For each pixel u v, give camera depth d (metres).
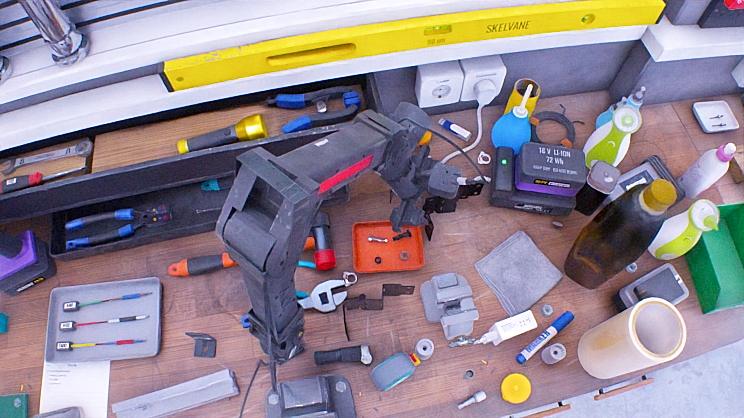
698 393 1.659
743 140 1.030
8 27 0.647
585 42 0.835
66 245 0.881
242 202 0.498
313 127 0.844
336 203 0.934
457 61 0.893
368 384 0.803
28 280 0.843
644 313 0.704
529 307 0.856
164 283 0.878
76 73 0.678
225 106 0.876
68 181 0.757
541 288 0.866
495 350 0.827
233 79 0.752
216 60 0.705
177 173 0.807
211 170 0.823
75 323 0.830
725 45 0.813
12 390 0.778
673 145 1.019
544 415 0.869
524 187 0.884
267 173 0.475
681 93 1.053
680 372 1.698
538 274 0.878
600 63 0.992
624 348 0.661
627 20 0.800
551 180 0.846
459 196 0.883
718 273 0.881
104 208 0.942
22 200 0.761
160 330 0.830
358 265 0.890
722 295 0.860
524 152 0.863
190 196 0.954
